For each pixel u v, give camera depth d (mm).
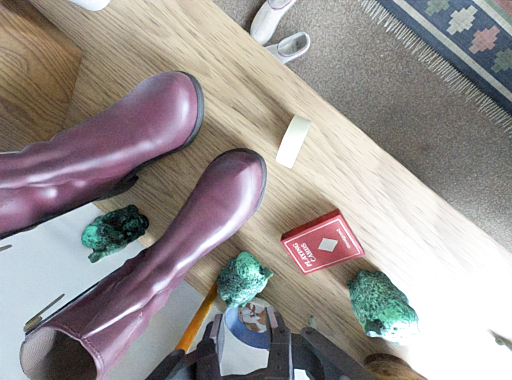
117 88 282
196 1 220
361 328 305
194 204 240
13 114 270
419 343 286
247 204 242
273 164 257
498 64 716
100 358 160
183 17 228
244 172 222
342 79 850
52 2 266
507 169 808
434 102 796
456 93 771
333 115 220
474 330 258
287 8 808
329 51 831
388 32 764
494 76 728
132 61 263
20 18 236
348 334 316
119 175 271
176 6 227
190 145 281
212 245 245
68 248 332
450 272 242
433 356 287
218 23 220
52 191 205
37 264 297
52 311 273
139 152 238
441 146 836
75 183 226
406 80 796
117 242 312
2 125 270
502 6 669
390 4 735
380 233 249
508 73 717
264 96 233
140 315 190
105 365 164
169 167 304
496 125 773
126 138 227
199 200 241
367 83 832
